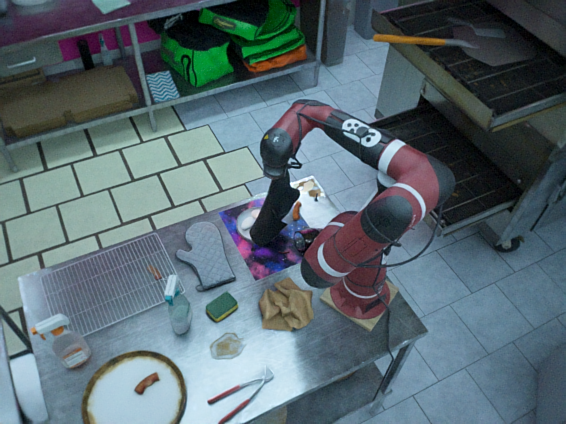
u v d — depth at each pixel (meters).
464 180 2.654
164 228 1.961
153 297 1.750
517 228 2.698
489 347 2.663
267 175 1.459
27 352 2.006
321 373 1.617
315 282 1.420
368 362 1.662
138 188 3.284
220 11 3.386
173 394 1.559
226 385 1.583
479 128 2.633
